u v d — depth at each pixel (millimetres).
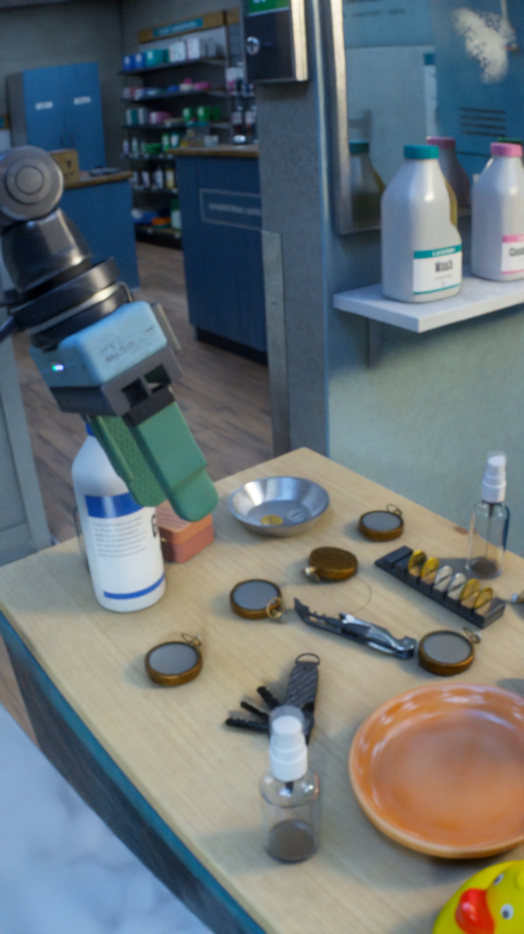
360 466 1122
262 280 3573
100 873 479
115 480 635
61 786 551
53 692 644
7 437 2247
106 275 419
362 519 800
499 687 547
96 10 6661
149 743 555
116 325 409
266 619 682
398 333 1072
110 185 4698
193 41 5660
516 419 1350
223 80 5924
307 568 715
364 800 464
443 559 749
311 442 1097
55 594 728
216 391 3593
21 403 2215
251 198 3415
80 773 691
